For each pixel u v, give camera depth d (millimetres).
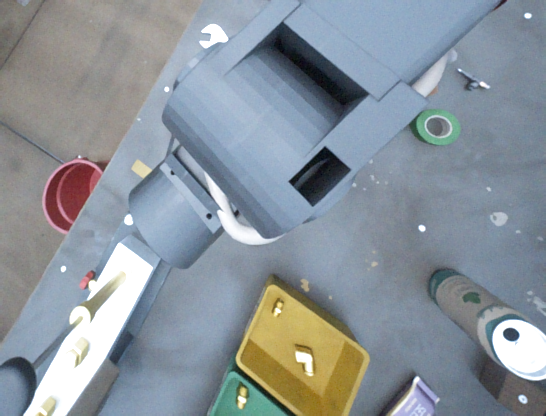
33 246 1513
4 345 530
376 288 447
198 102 90
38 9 1797
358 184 476
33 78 1702
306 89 91
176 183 143
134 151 553
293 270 470
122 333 491
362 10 93
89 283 489
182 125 96
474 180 451
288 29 92
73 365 427
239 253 488
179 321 486
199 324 480
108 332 453
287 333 454
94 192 552
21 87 1705
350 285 453
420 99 80
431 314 431
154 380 478
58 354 461
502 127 458
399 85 81
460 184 453
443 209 451
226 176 91
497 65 474
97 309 375
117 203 540
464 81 478
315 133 82
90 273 493
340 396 401
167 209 147
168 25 1614
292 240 477
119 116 1564
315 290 460
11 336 530
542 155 443
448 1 90
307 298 454
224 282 484
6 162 1630
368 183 473
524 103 459
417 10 91
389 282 446
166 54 1584
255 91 86
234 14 569
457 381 415
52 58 1706
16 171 1609
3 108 1699
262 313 464
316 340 446
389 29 90
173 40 1592
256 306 451
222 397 455
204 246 155
